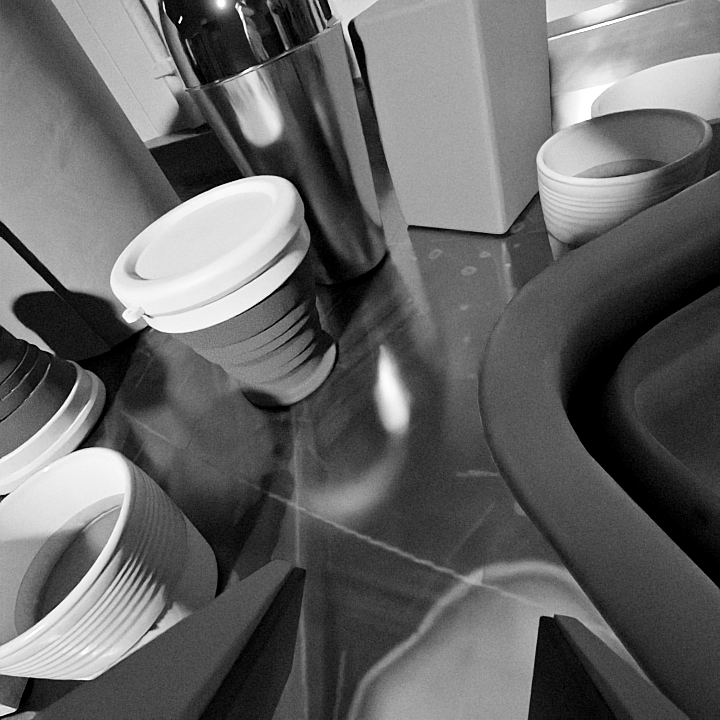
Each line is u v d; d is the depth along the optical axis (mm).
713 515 82
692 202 127
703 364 127
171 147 574
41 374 252
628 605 69
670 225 124
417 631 139
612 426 106
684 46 341
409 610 145
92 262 296
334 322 265
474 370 206
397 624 143
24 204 263
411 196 291
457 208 275
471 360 210
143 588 132
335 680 138
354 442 200
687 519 87
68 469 159
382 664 137
